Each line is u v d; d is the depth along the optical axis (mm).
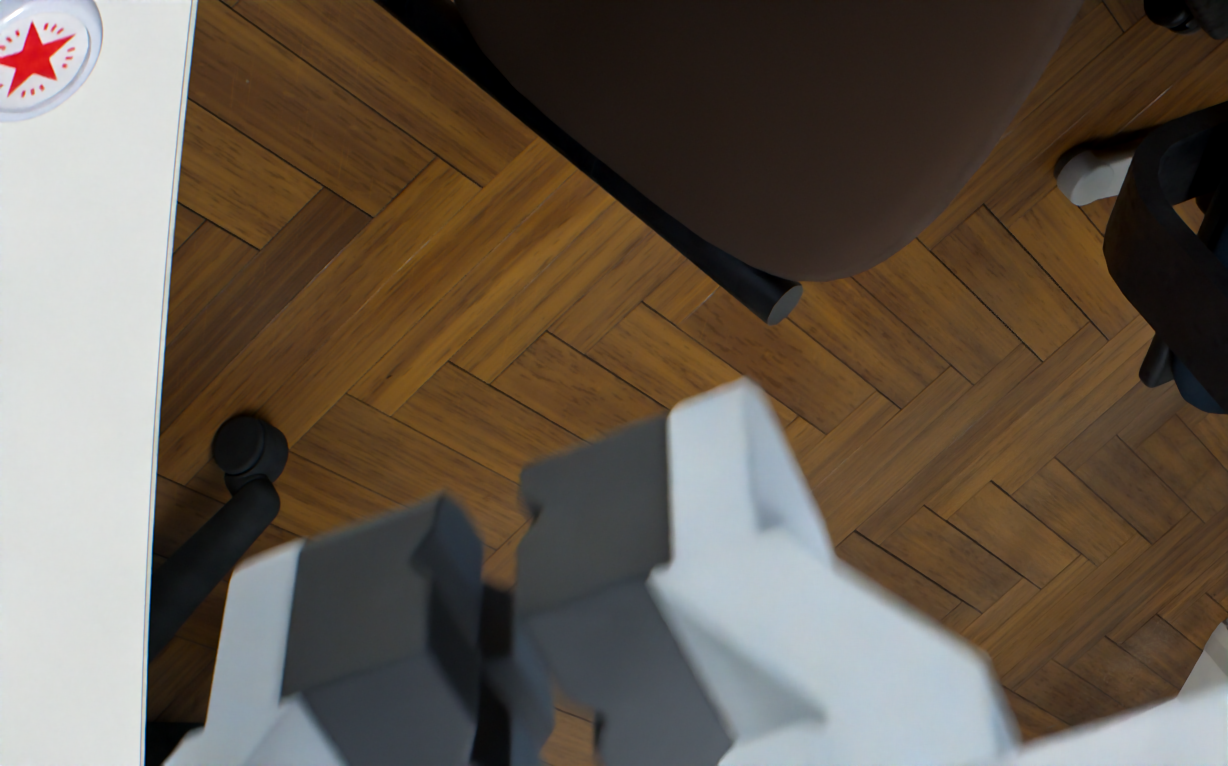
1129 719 102
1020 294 2560
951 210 2347
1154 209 1642
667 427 141
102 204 642
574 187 1953
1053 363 2727
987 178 2342
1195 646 3718
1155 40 2331
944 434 2697
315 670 134
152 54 611
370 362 1955
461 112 1790
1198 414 3075
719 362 2299
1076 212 2498
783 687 122
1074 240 2541
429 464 2122
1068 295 2629
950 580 2998
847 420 2539
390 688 134
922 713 116
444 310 1967
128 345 694
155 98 625
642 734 139
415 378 2012
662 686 137
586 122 823
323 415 1969
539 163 1900
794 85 772
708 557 131
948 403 2647
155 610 1867
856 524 2731
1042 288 2579
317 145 1714
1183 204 2627
